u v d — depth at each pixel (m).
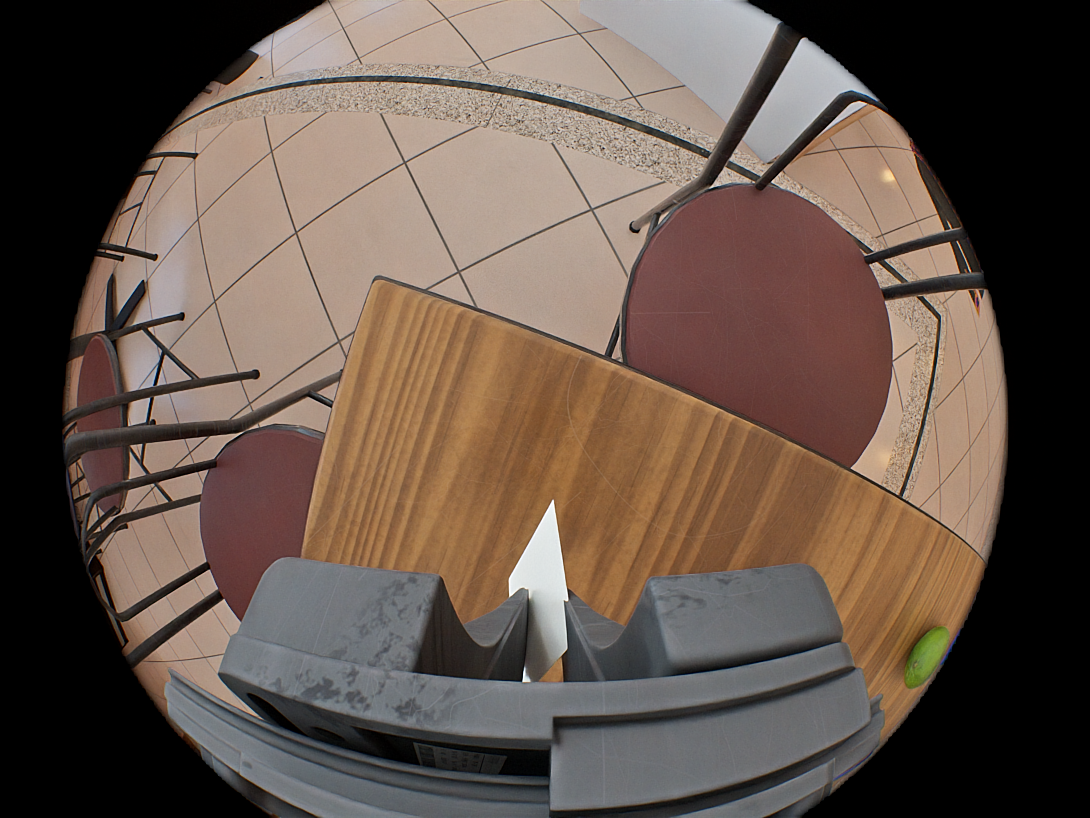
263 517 0.517
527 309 0.915
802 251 0.440
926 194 0.890
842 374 0.461
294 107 0.837
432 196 0.882
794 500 0.203
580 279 0.902
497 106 0.840
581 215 0.879
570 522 0.208
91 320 0.950
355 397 0.203
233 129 0.842
